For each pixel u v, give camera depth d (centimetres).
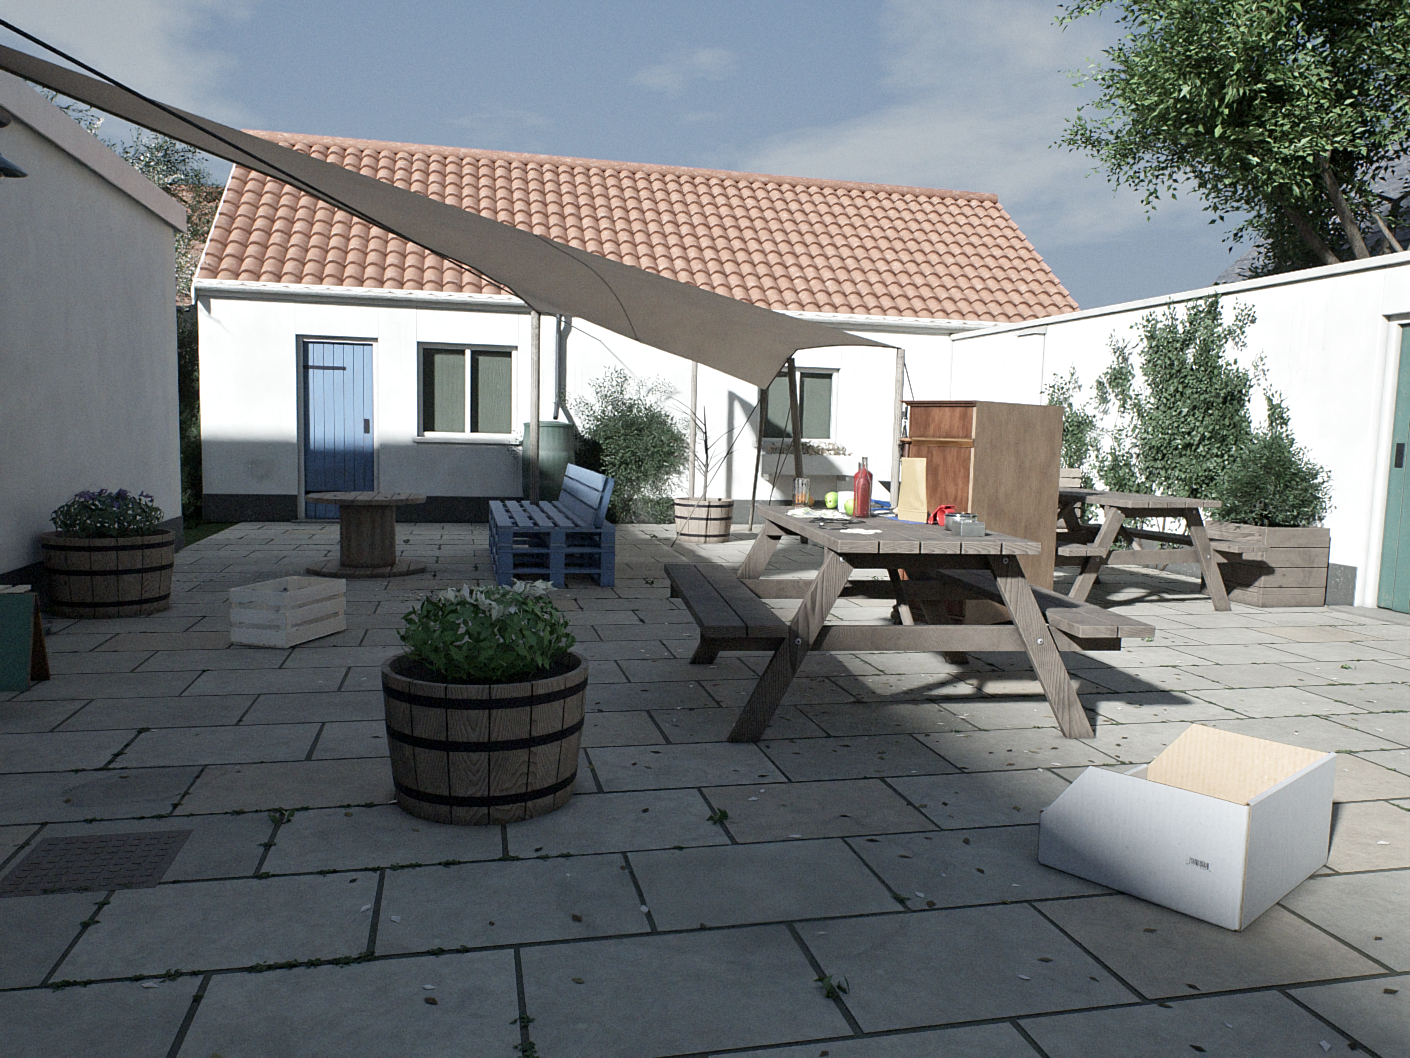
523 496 1183.9
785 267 1310.3
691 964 214.7
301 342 1119.5
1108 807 255.1
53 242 598.1
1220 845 236.2
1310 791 259.6
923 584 496.8
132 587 568.0
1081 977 213.5
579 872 257.6
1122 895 252.6
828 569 366.1
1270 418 766.3
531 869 258.6
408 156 1354.3
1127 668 506.6
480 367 1174.5
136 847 265.1
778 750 360.9
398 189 490.0
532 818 292.2
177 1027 187.7
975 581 469.6
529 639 287.3
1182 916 242.2
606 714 400.8
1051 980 212.0
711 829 287.7
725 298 690.8
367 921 229.5
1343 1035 195.3
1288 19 759.3
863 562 371.7
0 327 529.5
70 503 570.1
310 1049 182.2
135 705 396.2
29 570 563.7
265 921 228.3
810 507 493.6
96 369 669.1
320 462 1140.6
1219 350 822.7
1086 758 361.1
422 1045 184.3
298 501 1134.7
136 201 750.9
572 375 1182.2
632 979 208.2
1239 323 811.6
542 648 295.6
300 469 1132.8
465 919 231.6
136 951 214.0
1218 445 804.4
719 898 245.4
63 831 274.6
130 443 738.2
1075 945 227.0
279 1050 181.7
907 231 1433.4
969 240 1444.0
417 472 1154.6
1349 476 710.9
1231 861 234.5
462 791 283.4
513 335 1162.7
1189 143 913.3
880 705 424.9
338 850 267.1
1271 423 772.3
